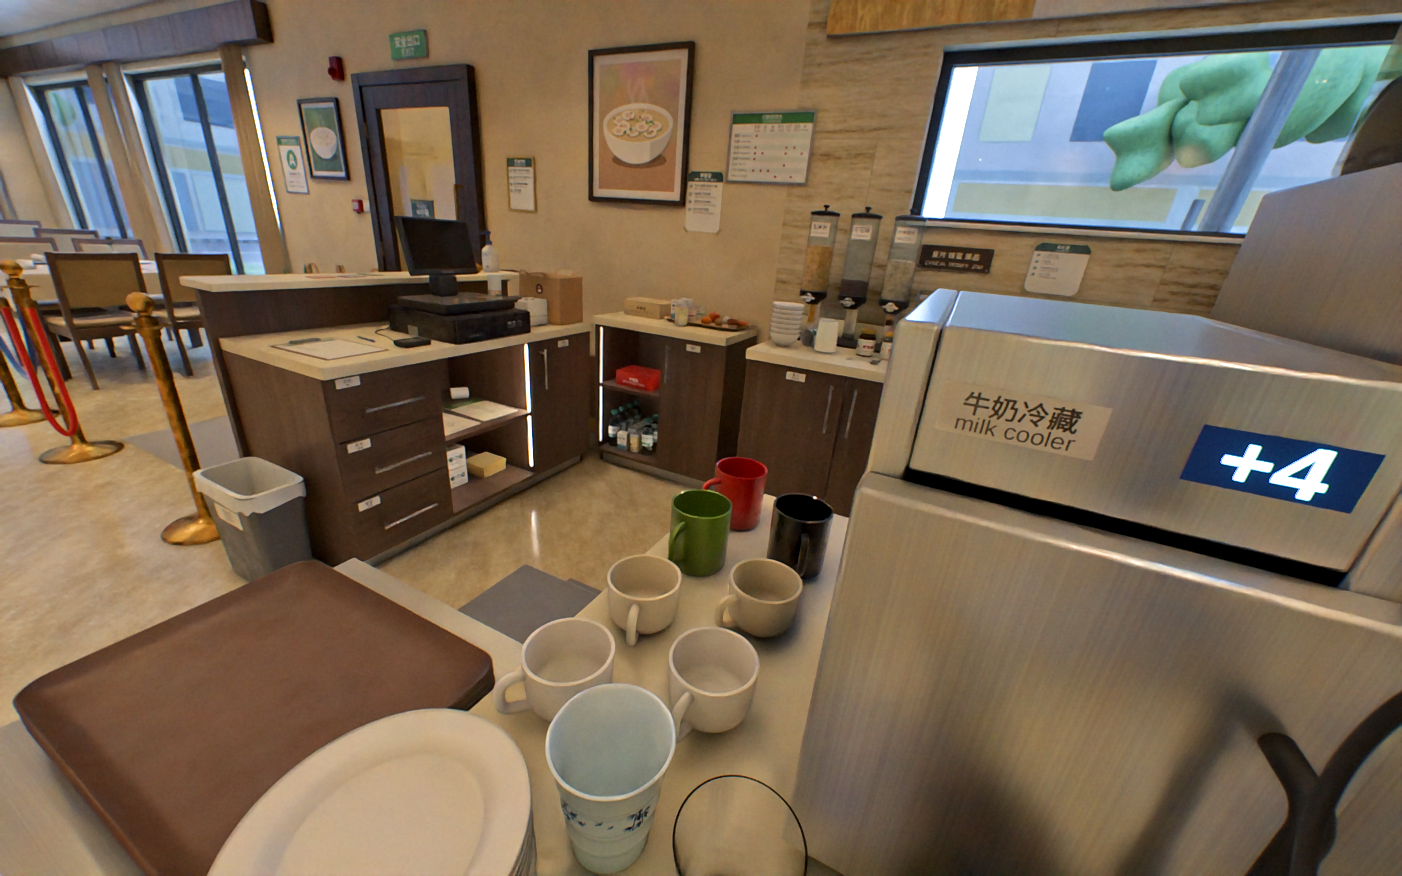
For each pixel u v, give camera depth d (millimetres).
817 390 2109
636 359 3271
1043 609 246
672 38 2628
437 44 3286
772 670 548
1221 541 231
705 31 2547
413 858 282
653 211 2954
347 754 324
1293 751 209
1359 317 328
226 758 483
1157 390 225
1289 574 248
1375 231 333
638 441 3052
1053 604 243
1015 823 286
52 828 450
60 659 1549
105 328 3646
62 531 2122
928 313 300
